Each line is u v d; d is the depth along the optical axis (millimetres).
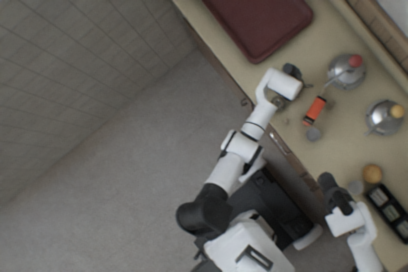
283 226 2394
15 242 2778
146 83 2613
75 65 1867
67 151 2723
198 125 2640
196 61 2645
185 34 2365
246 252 1089
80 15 1580
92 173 2719
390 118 1544
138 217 2681
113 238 2700
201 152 2637
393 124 1584
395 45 1486
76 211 2730
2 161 2215
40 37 1535
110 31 1816
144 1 1790
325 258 2544
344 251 2531
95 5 1588
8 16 1338
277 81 1346
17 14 1357
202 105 2638
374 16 1474
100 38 1812
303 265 2559
